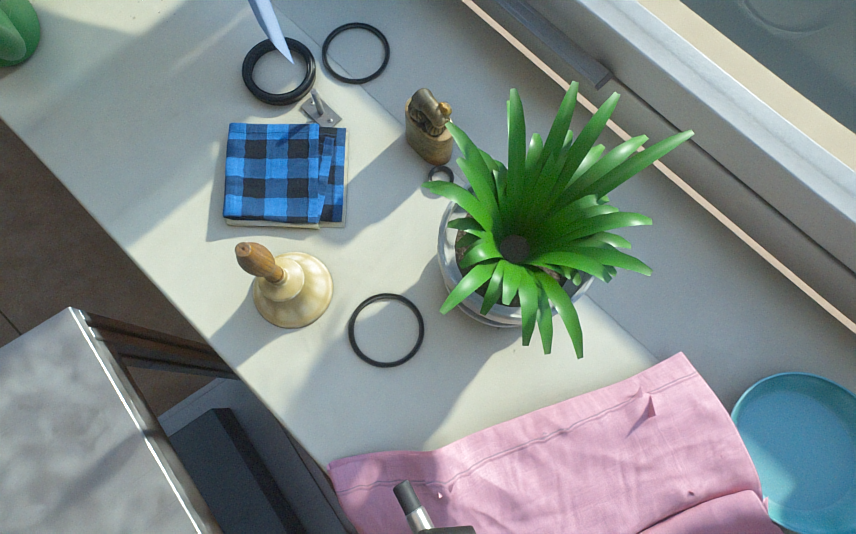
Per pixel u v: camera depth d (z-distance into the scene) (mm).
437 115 525
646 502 490
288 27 646
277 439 1144
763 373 559
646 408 506
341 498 523
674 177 650
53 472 553
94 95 623
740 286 580
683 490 489
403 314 569
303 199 588
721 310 574
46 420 564
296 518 1102
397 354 560
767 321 571
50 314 1350
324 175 596
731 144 519
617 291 577
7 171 1434
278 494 1095
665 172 651
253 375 554
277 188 591
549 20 581
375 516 519
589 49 568
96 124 615
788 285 580
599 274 385
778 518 510
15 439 560
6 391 571
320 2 654
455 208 494
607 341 565
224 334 563
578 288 472
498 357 560
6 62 620
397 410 547
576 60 561
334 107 623
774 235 560
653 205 599
